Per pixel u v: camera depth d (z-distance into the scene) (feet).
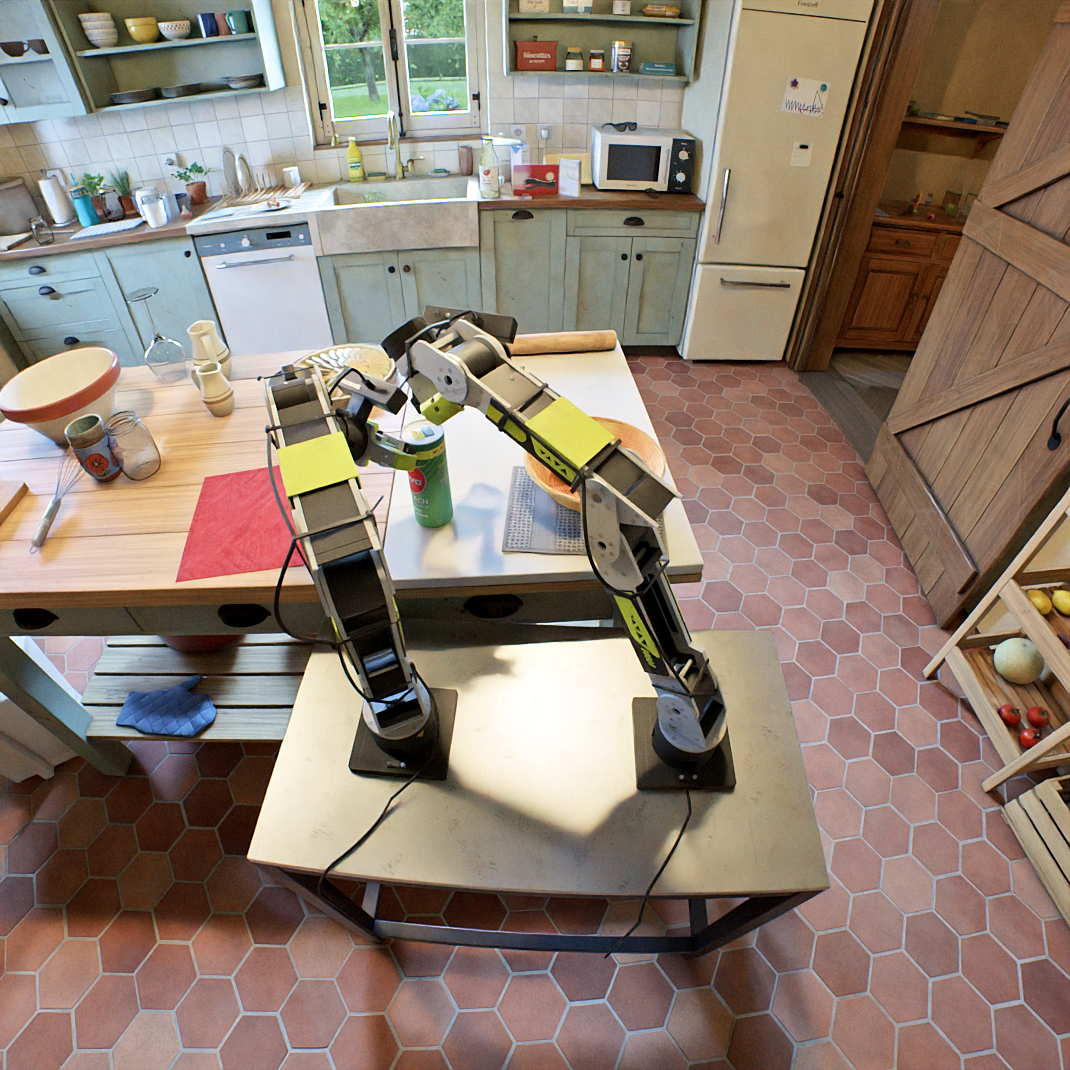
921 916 4.066
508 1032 3.639
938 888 4.209
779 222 8.554
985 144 9.207
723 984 3.829
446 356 2.023
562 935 3.776
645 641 2.251
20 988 3.664
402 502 3.374
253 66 8.072
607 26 8.083
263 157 9.123
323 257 8.782
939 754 5.087
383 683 2.420
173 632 3.420
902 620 6.292
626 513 1.924
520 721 2.826
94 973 3.764
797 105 7.304
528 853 2.363
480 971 3.939
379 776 2.609
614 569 2.135
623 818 2.471
